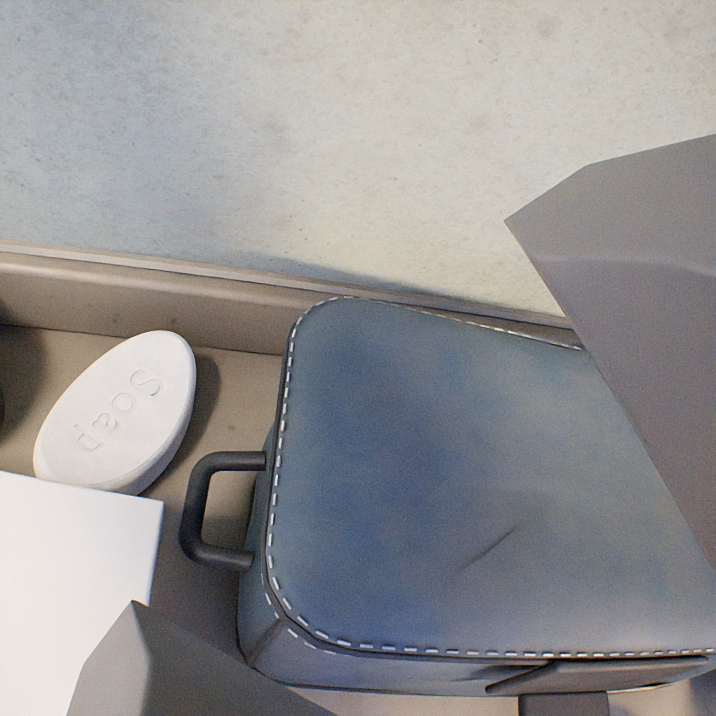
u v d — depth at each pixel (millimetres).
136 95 214
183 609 237
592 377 215
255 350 321
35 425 265
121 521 175
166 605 236
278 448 169
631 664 156
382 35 204
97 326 296
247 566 200
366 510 159
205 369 310
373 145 243
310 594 143
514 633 150
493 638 148
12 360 280
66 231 265
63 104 213
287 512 154
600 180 67
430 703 241
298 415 173
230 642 235
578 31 203
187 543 203
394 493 165
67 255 269
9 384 273
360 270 301
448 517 167
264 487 223
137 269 279
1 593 151
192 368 272
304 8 193
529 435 193
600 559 170
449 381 196
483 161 252
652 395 62
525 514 174
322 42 205
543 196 78
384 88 222
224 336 310
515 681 167
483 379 200
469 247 293
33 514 168
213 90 217
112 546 170
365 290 306
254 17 195
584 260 52
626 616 160
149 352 271
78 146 229
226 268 289
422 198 267
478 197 268
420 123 235
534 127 239
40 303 278
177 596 240
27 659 143
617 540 176
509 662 151
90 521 172
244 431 296
